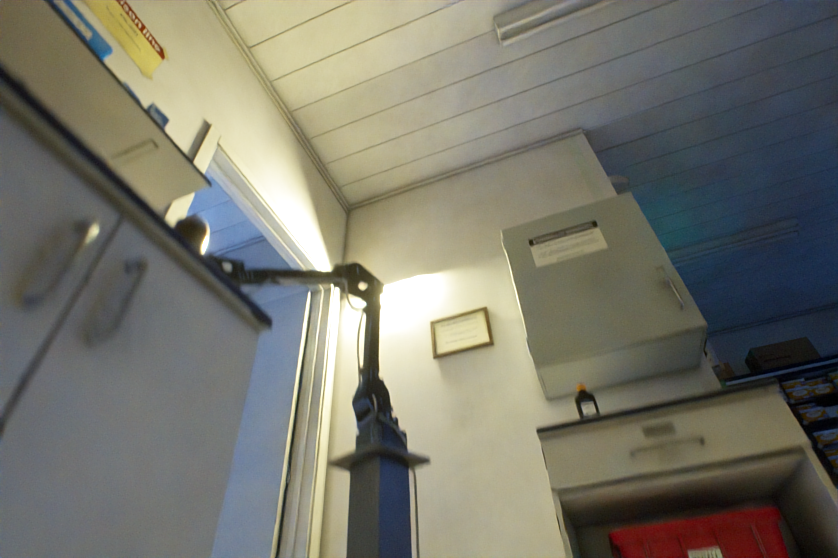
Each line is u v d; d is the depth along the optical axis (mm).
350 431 2081
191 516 595
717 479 1193
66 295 518
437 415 1977
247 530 1796
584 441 1287
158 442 580
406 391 2110
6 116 505
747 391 1196
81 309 530
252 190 2068
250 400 2225
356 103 2635
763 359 4118
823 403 3981
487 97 2652
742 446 1141
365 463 1034
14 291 465
